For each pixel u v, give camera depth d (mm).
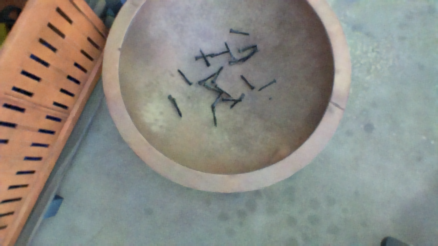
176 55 595
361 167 647
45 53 437
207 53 613
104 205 641
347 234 626
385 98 670
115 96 509
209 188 484
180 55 598
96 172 652
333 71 514
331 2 708
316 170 647
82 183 648
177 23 584
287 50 579
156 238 629
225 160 519
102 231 632
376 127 660
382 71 680
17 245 559
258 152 524
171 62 590
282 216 633
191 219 634
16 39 370
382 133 658
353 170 646
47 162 551
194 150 529
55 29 611
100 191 645
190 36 600
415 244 621
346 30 697
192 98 594
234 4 587
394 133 657
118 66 518
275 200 638
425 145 653
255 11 586
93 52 555
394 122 661
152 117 537
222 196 641
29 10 373
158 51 577
